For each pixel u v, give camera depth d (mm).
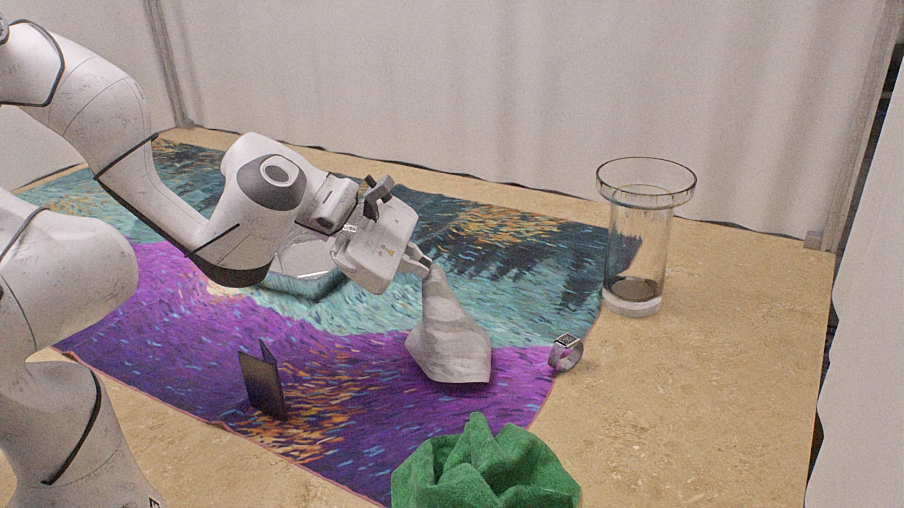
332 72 1768
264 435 926
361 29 1660
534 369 1023
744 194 1380
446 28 1540
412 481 808
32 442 644
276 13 1772
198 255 867
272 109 1945
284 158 879
